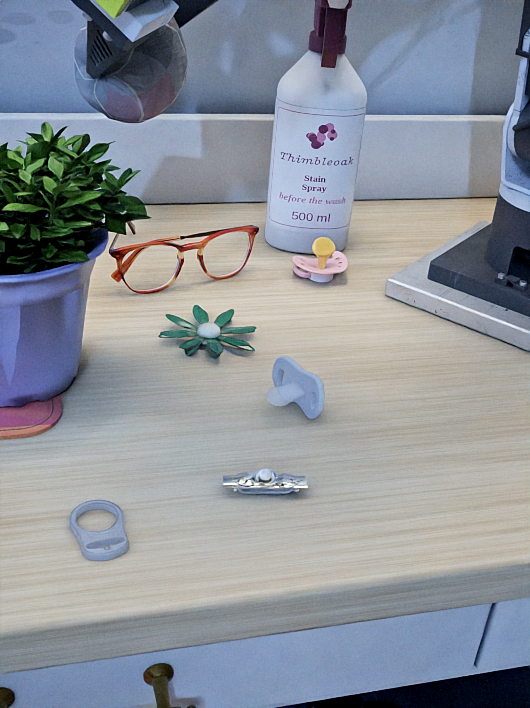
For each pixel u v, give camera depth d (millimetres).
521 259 772
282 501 522
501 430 603
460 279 738
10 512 497
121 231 545
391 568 482
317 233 811
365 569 480
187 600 451
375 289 772
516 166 729
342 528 506
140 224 853
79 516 498
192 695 533
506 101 973
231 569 472
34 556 469
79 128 838
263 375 639
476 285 731
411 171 948
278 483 523
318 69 745
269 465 551
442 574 484
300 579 470
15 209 490
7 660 437
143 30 438
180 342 670
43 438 556
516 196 710
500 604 563
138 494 518
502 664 599
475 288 733
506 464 570
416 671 575
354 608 480
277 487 522
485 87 958
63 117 830
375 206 942
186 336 663
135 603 447
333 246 772
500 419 614
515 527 519
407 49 915
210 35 859
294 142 768
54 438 557
